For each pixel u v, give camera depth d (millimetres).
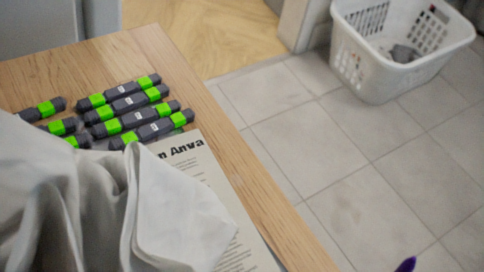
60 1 565
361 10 2031
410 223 1599
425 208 1652
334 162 1702
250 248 380
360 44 1766
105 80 463
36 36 577
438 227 1612
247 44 2021
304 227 403
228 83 1849
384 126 1870
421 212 1638
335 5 1872
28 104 427
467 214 1673
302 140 1738
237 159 435
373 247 1511
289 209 412
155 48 506
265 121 1761
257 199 411
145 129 425
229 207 400
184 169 415
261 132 1723
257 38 2060
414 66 1729
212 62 1907
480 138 1938
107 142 418
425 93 2050
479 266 1545
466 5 2466
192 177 412
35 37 577
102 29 628
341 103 1905
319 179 1640
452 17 2032
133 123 428
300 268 378
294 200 1565
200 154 429
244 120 1744
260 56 1988
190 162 421
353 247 1497
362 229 1546
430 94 2053
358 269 1451
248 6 2195
